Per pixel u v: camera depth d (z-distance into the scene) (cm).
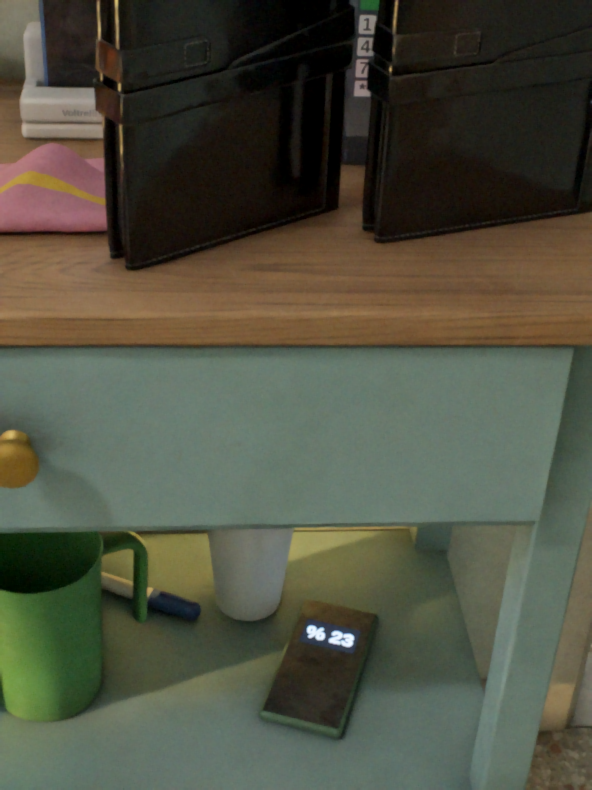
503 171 74.1
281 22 67.4
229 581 108.5
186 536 121.0
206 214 70.4
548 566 81.1
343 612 111.5
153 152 65.9
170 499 73.3
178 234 69.8
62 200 72.8
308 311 66.3
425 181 72.2
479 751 94.0
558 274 71.3
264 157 71.2
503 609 86.7
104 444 70.7
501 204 75.4
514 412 71.7
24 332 65.3
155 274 69.0
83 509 73.2
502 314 67.2
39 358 67.1
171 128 66.0
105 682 104.4
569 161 75.7
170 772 96.8
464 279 70.2
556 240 75.1
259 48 67.3
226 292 67.6
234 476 72.7
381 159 70.5
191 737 99.8
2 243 71.4
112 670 105.6
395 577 117.3
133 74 62.6
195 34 64.1
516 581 83.2
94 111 83.9
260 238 73.5
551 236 75.6
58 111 83.7
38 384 68.1
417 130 70.0
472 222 75.4
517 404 71.4
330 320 66.4
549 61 70.8
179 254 70.7
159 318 65.5
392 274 70.3
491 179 74.0
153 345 66.5
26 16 93.3
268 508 74.3
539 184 75.7
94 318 65.2
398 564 118.9
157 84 64.1
